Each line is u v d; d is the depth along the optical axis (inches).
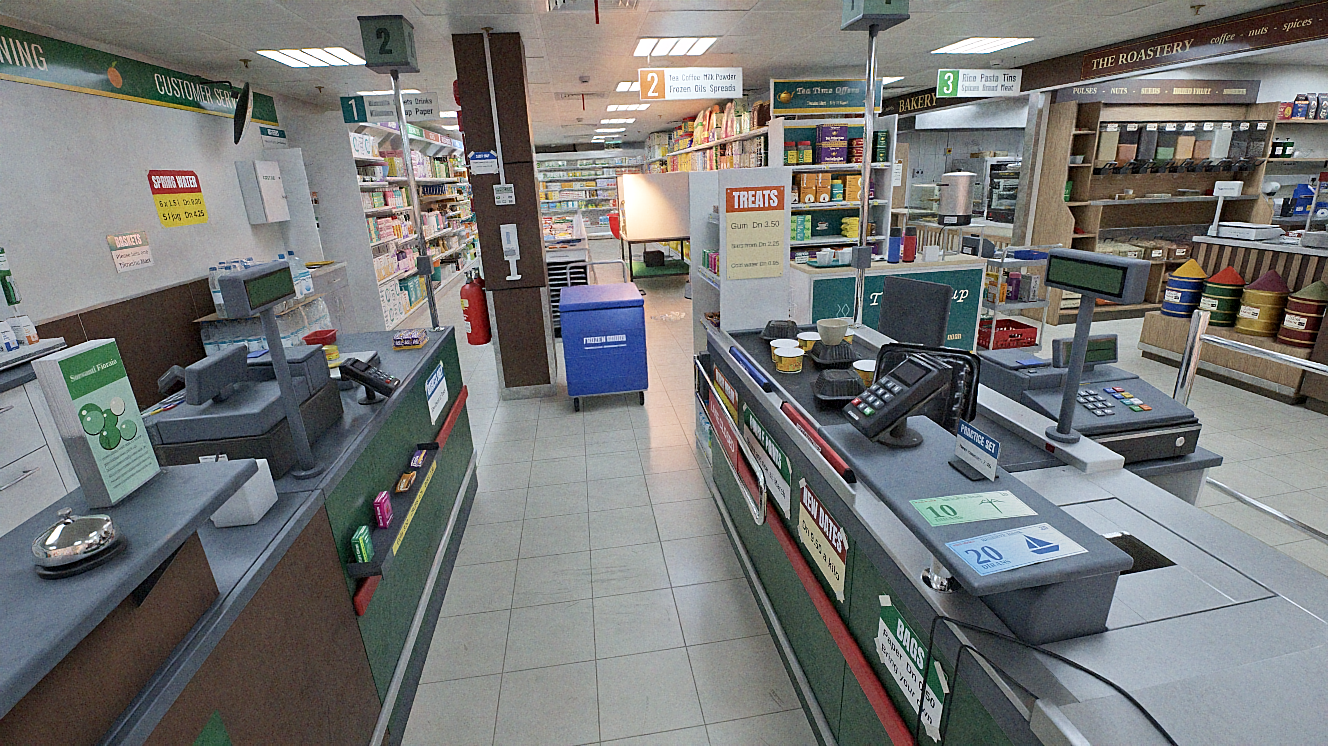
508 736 63.75
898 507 30.59
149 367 125.96
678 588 86.12
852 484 47.33
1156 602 32.78
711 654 73.83
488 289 153.22
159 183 133.57
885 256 165.71
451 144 380.92
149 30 113.58
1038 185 213.07
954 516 29.40
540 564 92.94
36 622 21.73
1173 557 36.42
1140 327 205.78
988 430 55.43
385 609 62.17
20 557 25.93
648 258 331.18
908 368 37.25
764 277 93.69
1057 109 200.86
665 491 112.96
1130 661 28.93
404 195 270.83
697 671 71.35
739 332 91.58
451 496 94.80
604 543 97.65
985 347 165.04
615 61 176.71
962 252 169.00
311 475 52.19
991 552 26.50
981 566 25.63
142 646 30.20
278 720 40.19
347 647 52.23
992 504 30.24
